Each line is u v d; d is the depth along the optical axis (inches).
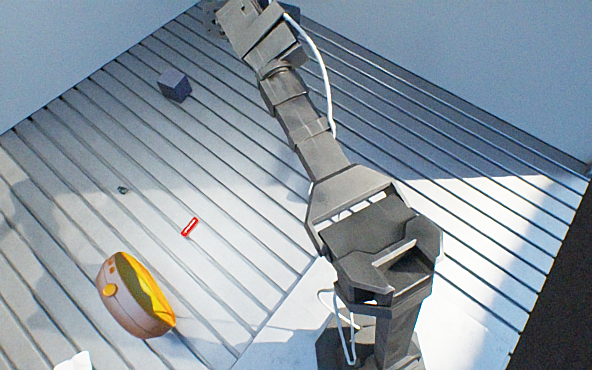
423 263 10.42
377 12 34.06
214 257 27.14
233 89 36.09
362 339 20.96
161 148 32.24
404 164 31.51
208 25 18.75
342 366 20.81
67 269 26.79
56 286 26.17
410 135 32.69
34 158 31.84
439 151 31.78
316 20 40.59
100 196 29.86
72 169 31.22
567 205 29.25
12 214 29.11
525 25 26.03
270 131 33.11
